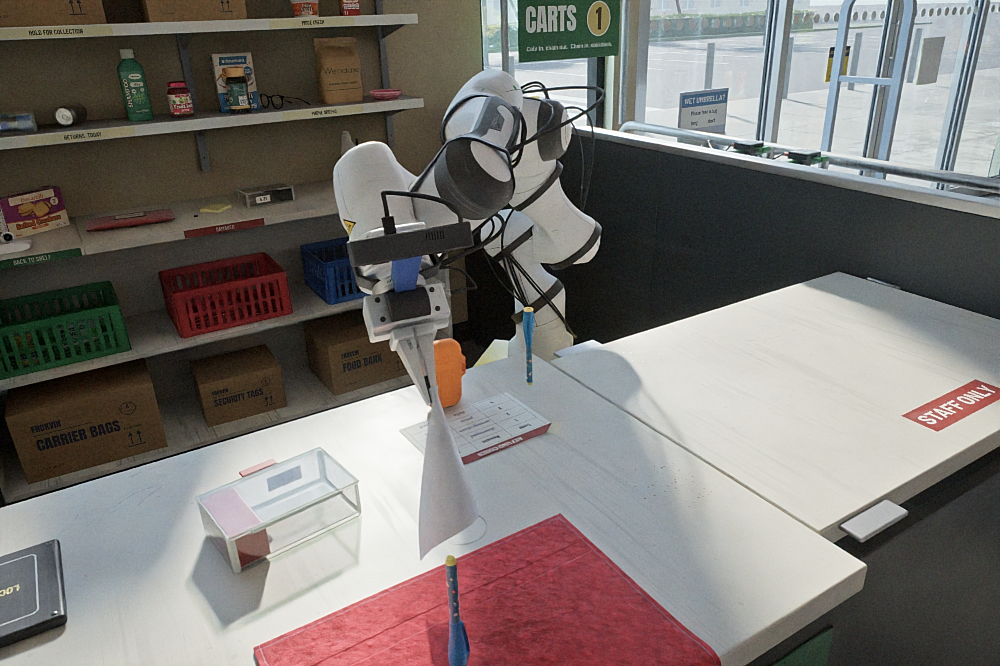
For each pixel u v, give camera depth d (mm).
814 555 890
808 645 918
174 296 2530
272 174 2931
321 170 3030
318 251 3055
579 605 821
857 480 1025
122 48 2524
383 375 3087
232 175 2852
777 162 1921
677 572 870
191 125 2448
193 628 811
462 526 797
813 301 1632
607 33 3402
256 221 2511
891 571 1050
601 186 2525
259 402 2861
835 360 1365
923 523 1053
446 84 3196
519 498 1009
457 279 3560
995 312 1525
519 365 1382
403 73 3078
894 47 4631
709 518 959
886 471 1042
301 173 2991
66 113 2360
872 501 983
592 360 1393
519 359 1406
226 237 2906
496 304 3375
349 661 758
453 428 1180
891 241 1681
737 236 2065
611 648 765
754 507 977
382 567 892
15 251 2218
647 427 1168
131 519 991
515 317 1607
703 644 762
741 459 1080
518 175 1385
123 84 2409
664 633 781
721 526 944
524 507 991
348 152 883
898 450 1090
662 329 1516
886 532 1029
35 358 2426
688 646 762
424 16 3045
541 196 1422
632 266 2485
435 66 3142
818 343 1434
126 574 893
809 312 1576
